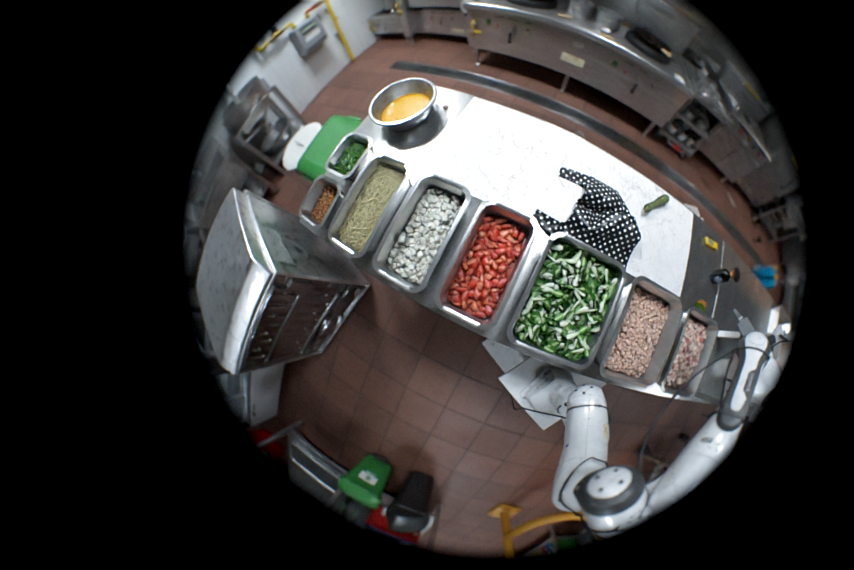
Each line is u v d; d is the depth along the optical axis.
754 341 0.204
